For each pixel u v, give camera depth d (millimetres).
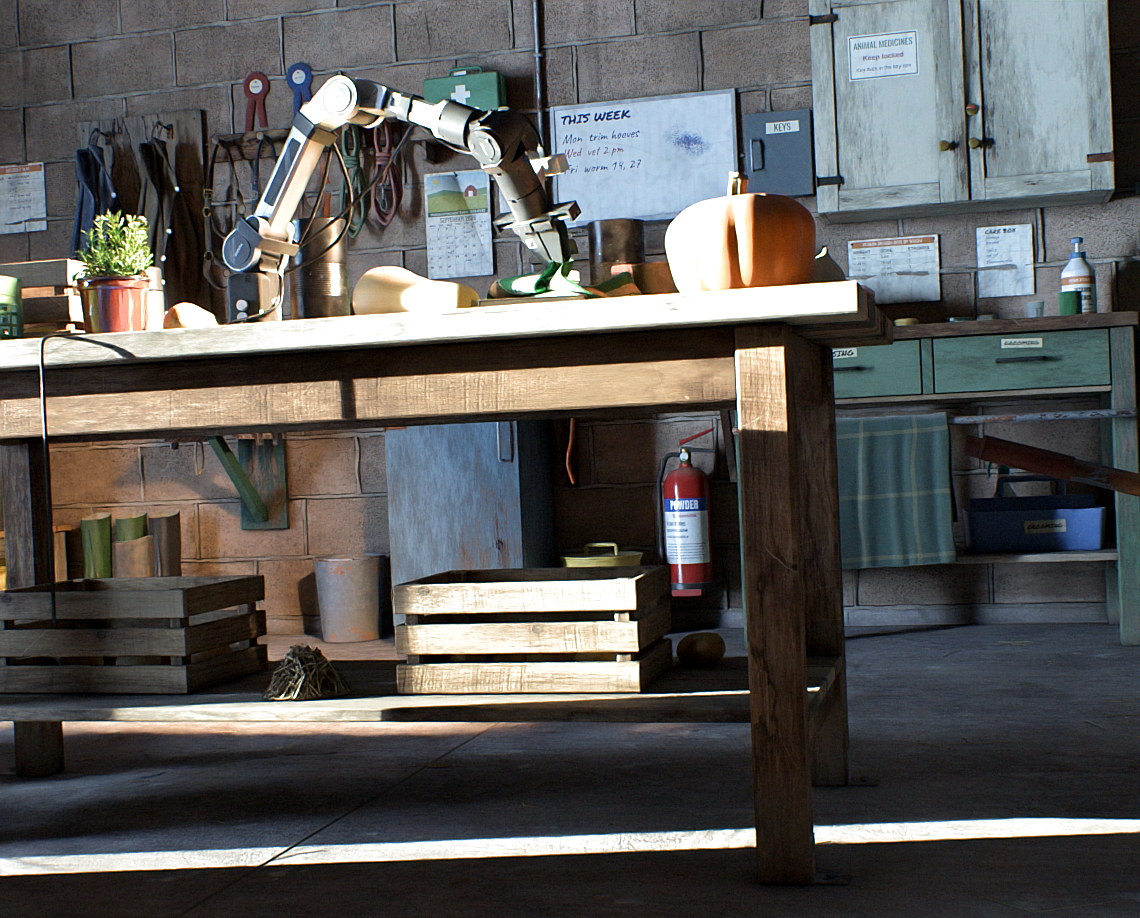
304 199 5369
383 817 2628
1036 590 4842
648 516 5152
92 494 5682
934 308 4902
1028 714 3308
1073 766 2783
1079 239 4576
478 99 5151
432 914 2060
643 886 2147
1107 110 4499
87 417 2390
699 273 2154
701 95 5057
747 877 2168
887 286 4930
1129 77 4740
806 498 2703
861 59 4681
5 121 5738
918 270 4904
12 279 2665
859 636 4720
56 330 2782
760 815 2123
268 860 2379
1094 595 4798
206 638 2617
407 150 5340
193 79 5538
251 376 2318
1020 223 4830
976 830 2368
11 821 2723
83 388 2391
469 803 2704
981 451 2346
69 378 2397
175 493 5594
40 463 3124
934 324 4356
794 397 2155
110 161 5607
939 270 4889
